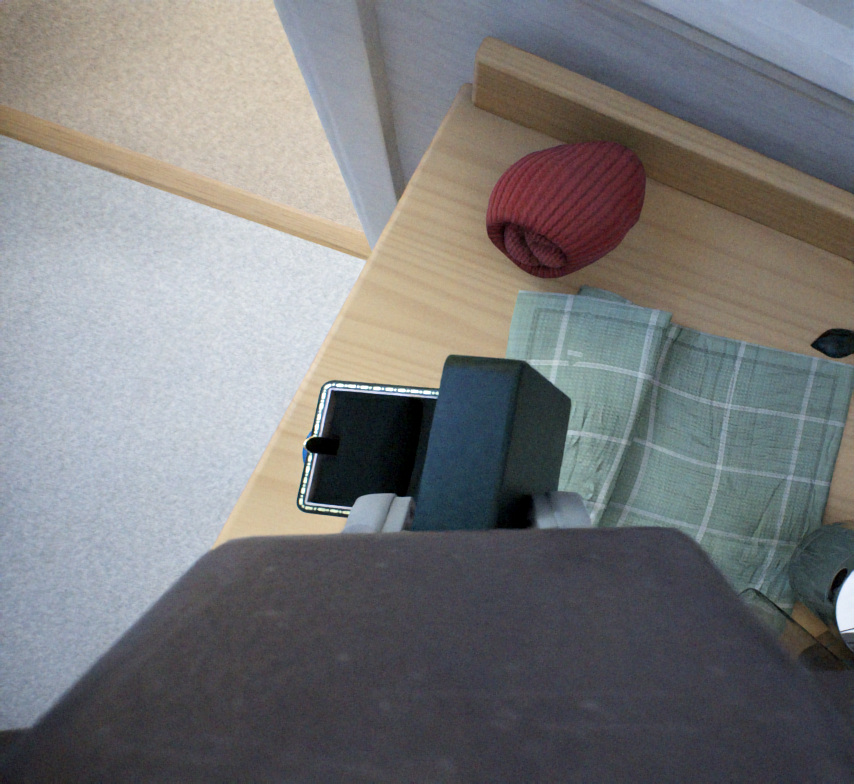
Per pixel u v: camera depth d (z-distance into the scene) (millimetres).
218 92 1070
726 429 395
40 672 994
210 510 1052
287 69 1095
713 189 377
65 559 1005
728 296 398
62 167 1018
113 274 1030
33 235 1007
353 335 349
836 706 55
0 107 999
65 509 1007
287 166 1091
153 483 1035
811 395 408
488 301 365
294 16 361
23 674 989
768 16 265
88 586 1011
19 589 991
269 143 1086
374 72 400
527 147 373
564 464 354
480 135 367
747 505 396
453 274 361
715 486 392
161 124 1050
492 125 368
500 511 112
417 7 344
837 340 406
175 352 1046
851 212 362
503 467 111
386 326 353
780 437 403
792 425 405
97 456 1018
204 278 1059
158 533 1034
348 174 590
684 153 348
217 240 1064
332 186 1106
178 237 1052
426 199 359
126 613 1022
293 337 1086
